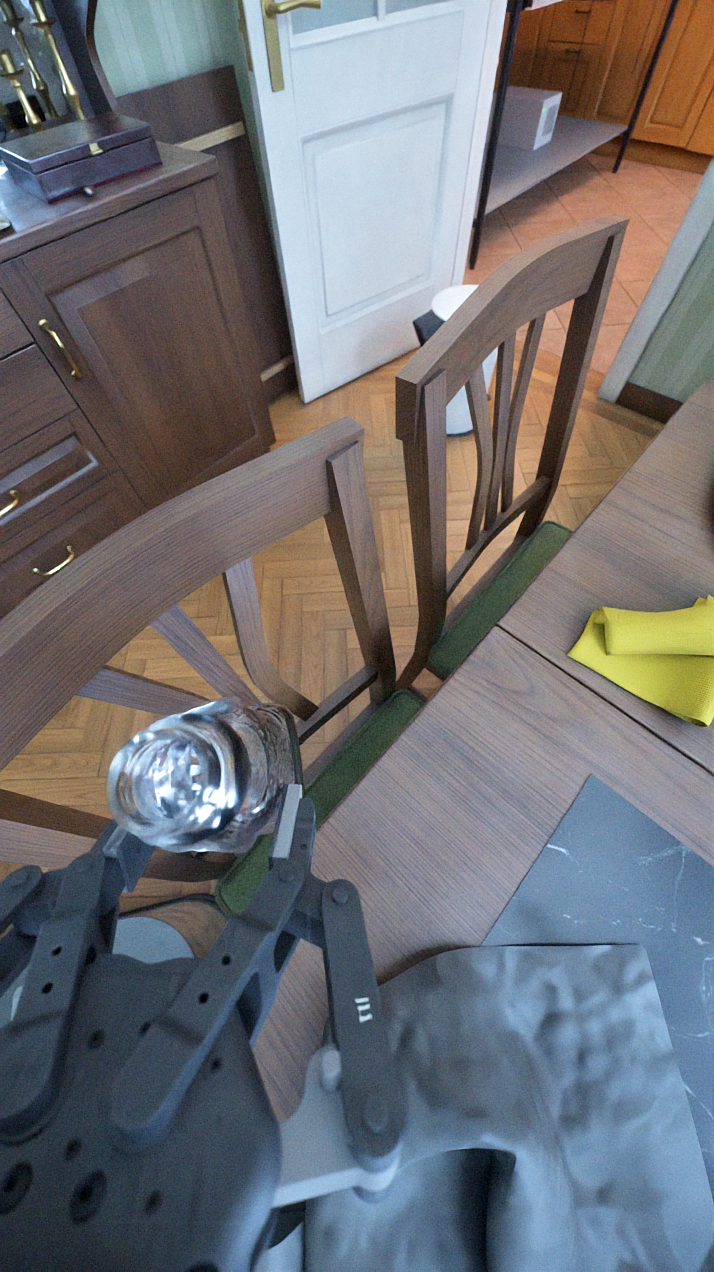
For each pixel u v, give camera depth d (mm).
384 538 1463
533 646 435
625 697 403
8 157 826
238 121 1241
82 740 1179
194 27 1077
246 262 1478
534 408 1751
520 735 392
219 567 329
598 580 468
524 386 551
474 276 2323
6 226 764
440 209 1581
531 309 470
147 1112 80
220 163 1267
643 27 2598
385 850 353
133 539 266
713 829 346
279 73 1054
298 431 1765
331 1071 91
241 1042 98
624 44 2694
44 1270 67
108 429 1098
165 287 1000
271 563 1438
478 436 529
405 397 372
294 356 1681
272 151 1161
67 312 895
